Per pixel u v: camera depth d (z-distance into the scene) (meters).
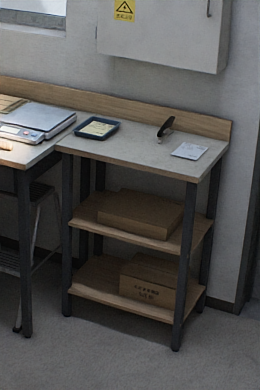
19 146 2.882
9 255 3.249
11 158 2.779
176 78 3.036
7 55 3.343
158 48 2.859
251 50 2.848
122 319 3.317
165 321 3.073
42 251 3.726
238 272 3.285
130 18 2.856
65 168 2.975
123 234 3.007
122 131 3.063
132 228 3.014
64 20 3.268
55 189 3.534
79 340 3.165
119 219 3.021
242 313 3.387
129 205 3.104
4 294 3.442
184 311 3.123
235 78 2.925
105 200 3.264
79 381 2.925
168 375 2.983
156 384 2.930
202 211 3.238
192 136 3.051
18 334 3.178
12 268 3.158
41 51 3.258
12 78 3.347
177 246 2.941
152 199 3.162
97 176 3.312
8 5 3.368
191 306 3.158
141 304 3.156
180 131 3.093
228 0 2.737
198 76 2.990
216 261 3.311
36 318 3.290
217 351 3.135
